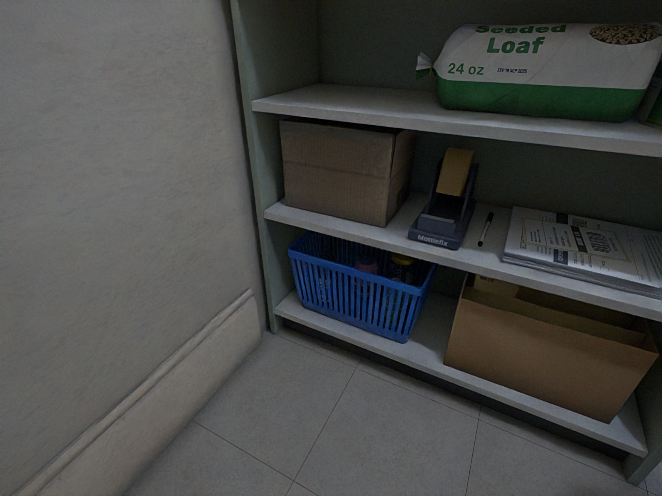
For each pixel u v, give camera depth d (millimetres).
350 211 769
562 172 751
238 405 845
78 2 442
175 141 614
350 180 733
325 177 757
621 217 741
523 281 613
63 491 571
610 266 593
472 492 689
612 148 471
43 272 481
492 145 788
